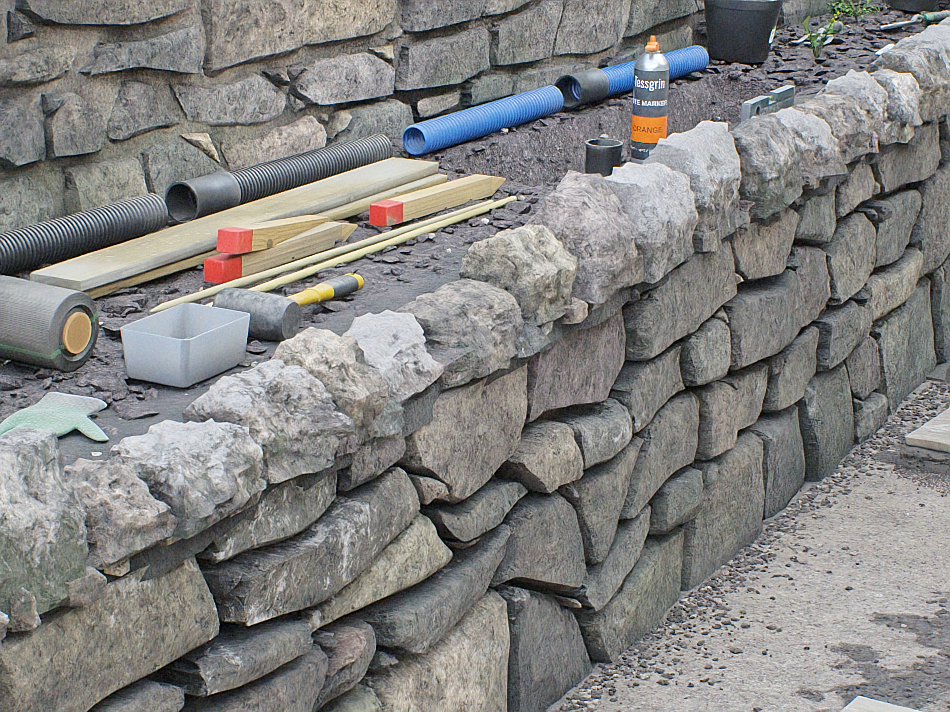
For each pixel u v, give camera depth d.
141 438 2.892
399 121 4.780
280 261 3.820
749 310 4.459
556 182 4.459
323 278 3.759
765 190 4.414
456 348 3.449
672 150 4.182
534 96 4.933
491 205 4.199
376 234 4.056
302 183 4.265
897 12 6.442
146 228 3.962
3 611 2.553
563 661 3.862
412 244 3.987
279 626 3.092
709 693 3.916
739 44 5.622
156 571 2.813
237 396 3.013
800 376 4.751
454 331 3.454
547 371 3.746
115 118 4.102
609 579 4.001
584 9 5.360
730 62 5.714
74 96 3.985
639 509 4.080
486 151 4.739
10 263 3.706
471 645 3.571
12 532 2.555
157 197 3.994
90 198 4.052
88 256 3.679
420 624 3.385
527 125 4.929
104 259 3.661
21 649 2.583
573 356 3.829
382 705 3.375
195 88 4.269
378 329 3.381
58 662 2.647
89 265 3.626
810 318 4.825
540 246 3.727
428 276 3.780
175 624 2.854
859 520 4.693
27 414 3.021
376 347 3.290
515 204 4.229
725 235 4.278
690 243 4.152
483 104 4.809
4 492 2.568
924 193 5.447
